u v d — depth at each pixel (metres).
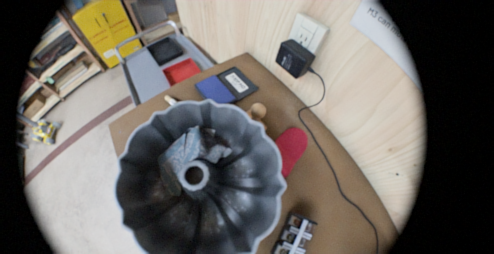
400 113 0.154
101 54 1.496
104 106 1.490
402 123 0.156
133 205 0.195
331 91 0.269
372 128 0.217
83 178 1.144
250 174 0.270
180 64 0.628
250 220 0.215
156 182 0.264
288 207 0.258
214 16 0.468
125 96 1.533
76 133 1.354
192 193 0.202
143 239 0.163
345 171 0.280
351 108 0.244
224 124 0.280
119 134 0.330
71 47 1.233
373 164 0.242
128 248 0.915
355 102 0.230
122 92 1.562
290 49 0.242
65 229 0.918
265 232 0.159
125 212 0.171
